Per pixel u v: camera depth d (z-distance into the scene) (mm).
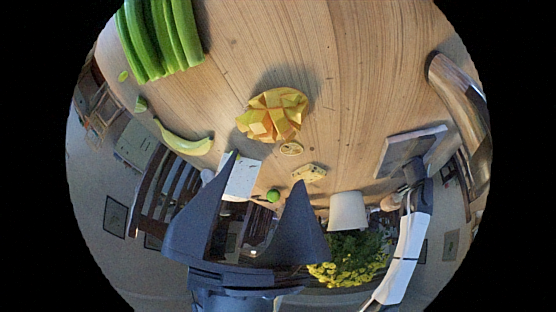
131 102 167
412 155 201
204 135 263
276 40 110
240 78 153
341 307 1216
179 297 848
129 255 528
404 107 144
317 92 161
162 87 153
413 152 192
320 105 178
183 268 1370
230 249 2758
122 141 737
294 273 3072
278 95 152
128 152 818
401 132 189
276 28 98
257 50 121
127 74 101
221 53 122
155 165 297
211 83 158
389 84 124
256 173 315
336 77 138
